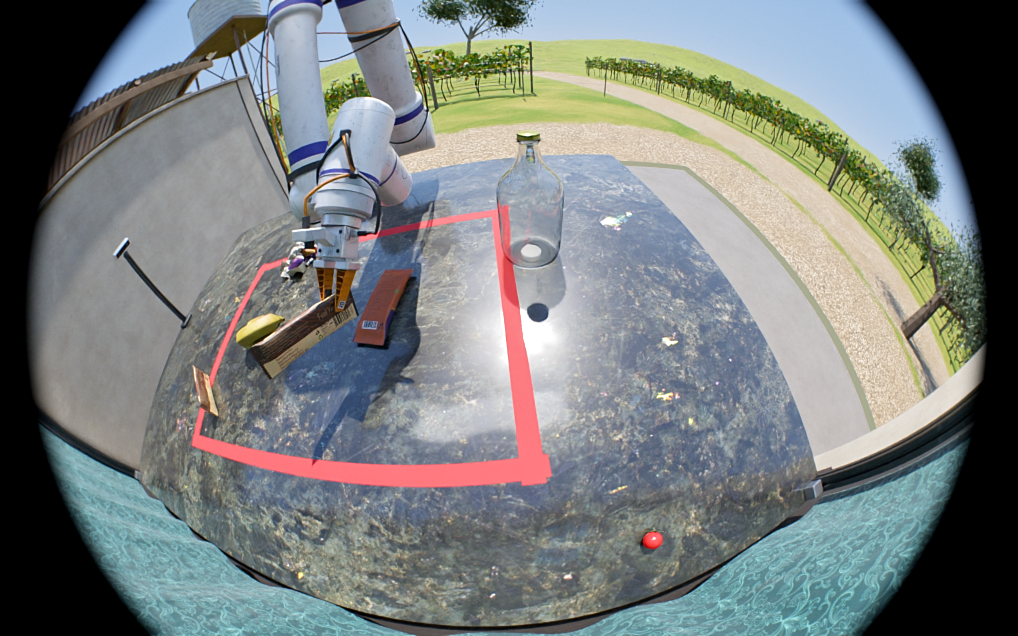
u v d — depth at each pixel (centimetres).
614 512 28.1
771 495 23.1
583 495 30.2
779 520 19.8
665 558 22.5
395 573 23.8
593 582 22.3
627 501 28.8
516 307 50.3
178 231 88.3
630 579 21.6
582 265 56.0
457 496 31.3
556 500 30.2
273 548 22.7
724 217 200.4
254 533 23.5
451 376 42.7
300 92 29.3
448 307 51.6
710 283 50.8
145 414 51.7
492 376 42.3
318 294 57.6
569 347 44.4
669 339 43.5
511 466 33.6
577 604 20.4
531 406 38.8
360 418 38.7
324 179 29.8
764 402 33.1
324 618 14.3
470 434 36.8
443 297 53.2
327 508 29.1
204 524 20.6
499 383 41.5
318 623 12.6
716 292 49.1
